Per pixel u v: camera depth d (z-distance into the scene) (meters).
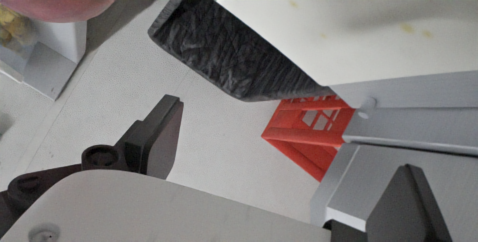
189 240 0.055
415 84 0.156
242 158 0.885
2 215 0.088
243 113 0.866
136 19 0.801
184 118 0.852
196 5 0.767
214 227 0.057
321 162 0.805
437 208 0.081
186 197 0.063
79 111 0.824
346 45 0.150
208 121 0.860
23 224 0.058
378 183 0.185
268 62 0.742
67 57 0.766
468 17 0.085
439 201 0.141
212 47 0.789
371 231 0.111
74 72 0.805
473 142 0.131
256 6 0.169
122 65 0.816
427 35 0.107
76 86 0.813
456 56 0.104
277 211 0.921
